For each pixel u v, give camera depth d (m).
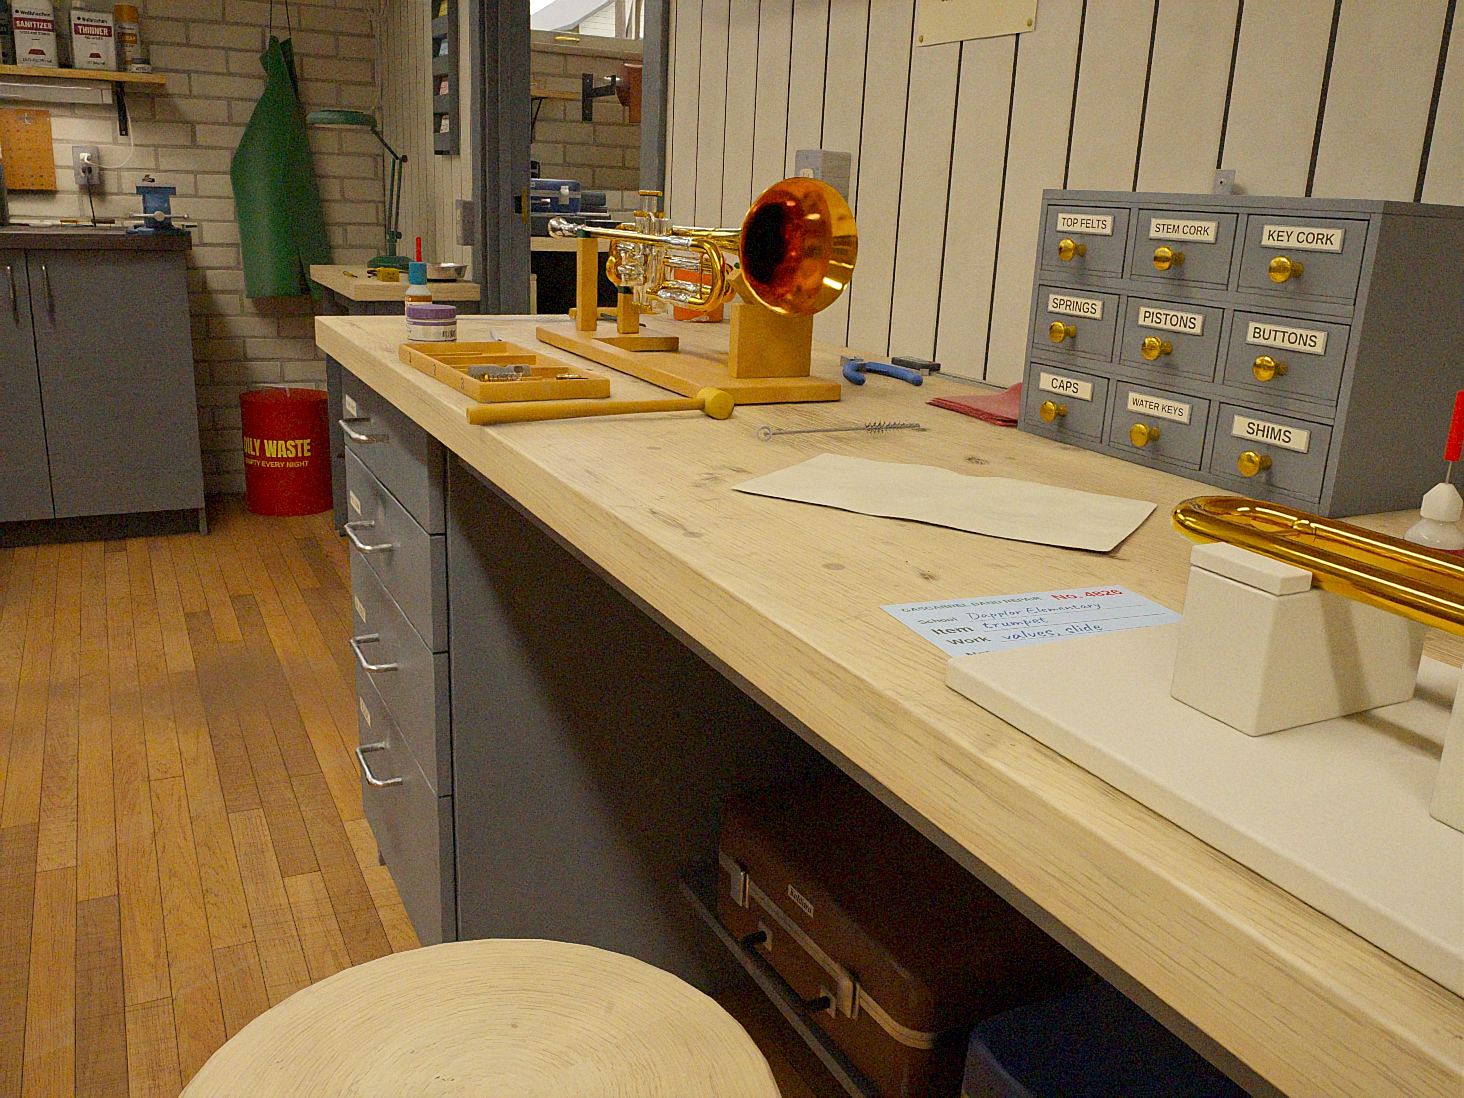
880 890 1.266
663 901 1.575
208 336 3.965
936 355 1.454
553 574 1.377
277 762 2.257
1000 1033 1.060
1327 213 0.775
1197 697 0.443
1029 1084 1.000
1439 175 0.886
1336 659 0.433
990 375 1.367
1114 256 0.943
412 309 1.434
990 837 0.430
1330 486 0.792
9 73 3.334
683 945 1.610
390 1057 0.703
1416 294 0.776
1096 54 1.178
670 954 1.604
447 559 1.330
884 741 0.486
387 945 1.731
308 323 4.095
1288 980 0.320
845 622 0.559
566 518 0.808
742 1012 1.626
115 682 2.572
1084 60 1.193
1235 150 1.045
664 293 1.270
